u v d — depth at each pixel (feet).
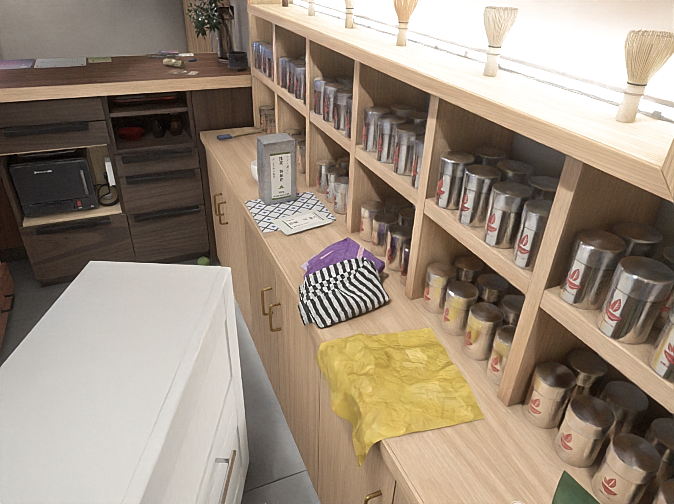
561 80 2.698
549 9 2.799
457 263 3.784
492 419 2.951
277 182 5.158
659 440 2.452
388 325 3.660
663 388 2.037
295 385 4.780
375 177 4.612
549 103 2.419
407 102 4.349
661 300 2.090
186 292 3.678
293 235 4.757
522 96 2.522
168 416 2.710
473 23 3.394
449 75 2.897
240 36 7.853
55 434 2.588
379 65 3.364
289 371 4.911
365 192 4.652
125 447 2.536
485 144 3.430
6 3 11.260
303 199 5.421
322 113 5.098
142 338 3.236
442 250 3.786
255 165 5.796
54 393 2.821
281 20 5.035
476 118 3.287
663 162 1.762
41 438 2.565
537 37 2.913
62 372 2.959
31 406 2.737
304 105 5.400
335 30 4.340
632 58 2.031
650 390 2.094
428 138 3.278
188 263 8.543
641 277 2.064
